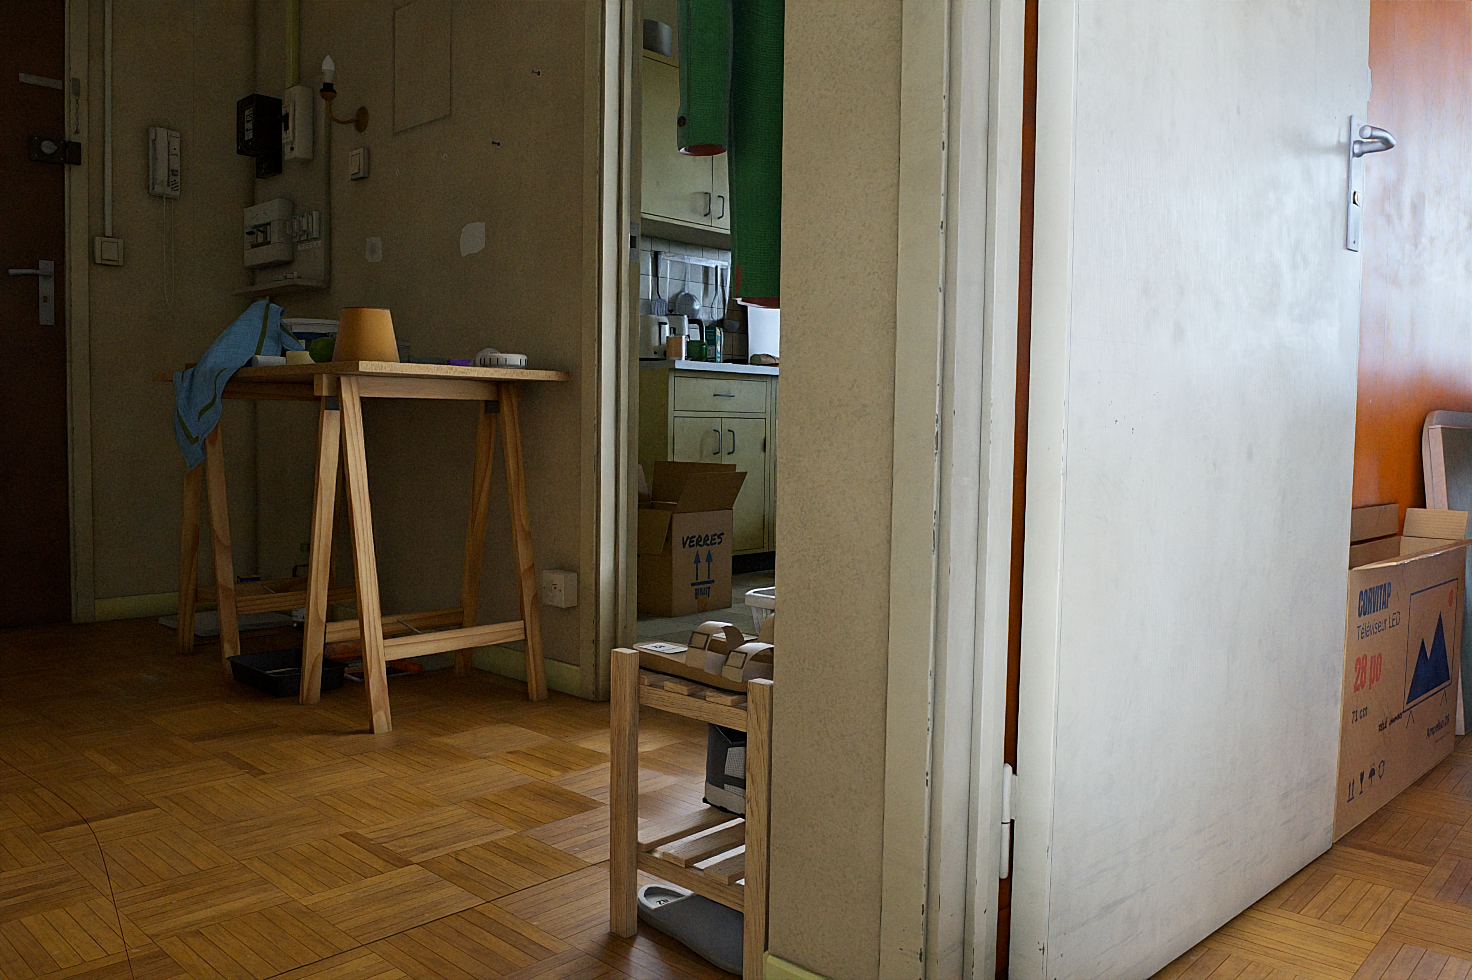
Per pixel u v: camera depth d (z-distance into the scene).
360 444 2.303
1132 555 1.180
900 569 1.050
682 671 1.340
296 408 3.521
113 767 1.991
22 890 1.460
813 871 1.150
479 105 2.787
